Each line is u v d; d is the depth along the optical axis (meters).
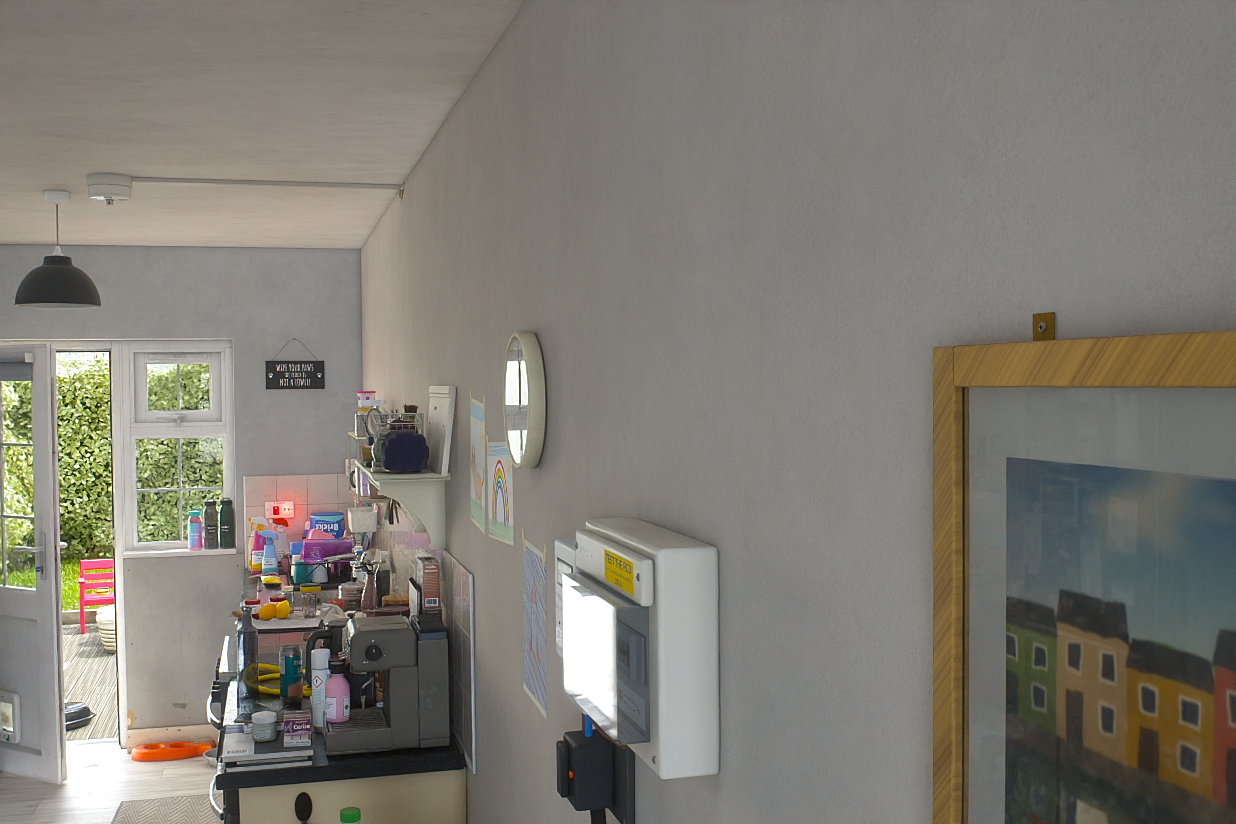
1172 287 0.654
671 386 1.485
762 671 1.220
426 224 3.758
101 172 4.043
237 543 6.317
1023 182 0.784
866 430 1.000
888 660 0.968
